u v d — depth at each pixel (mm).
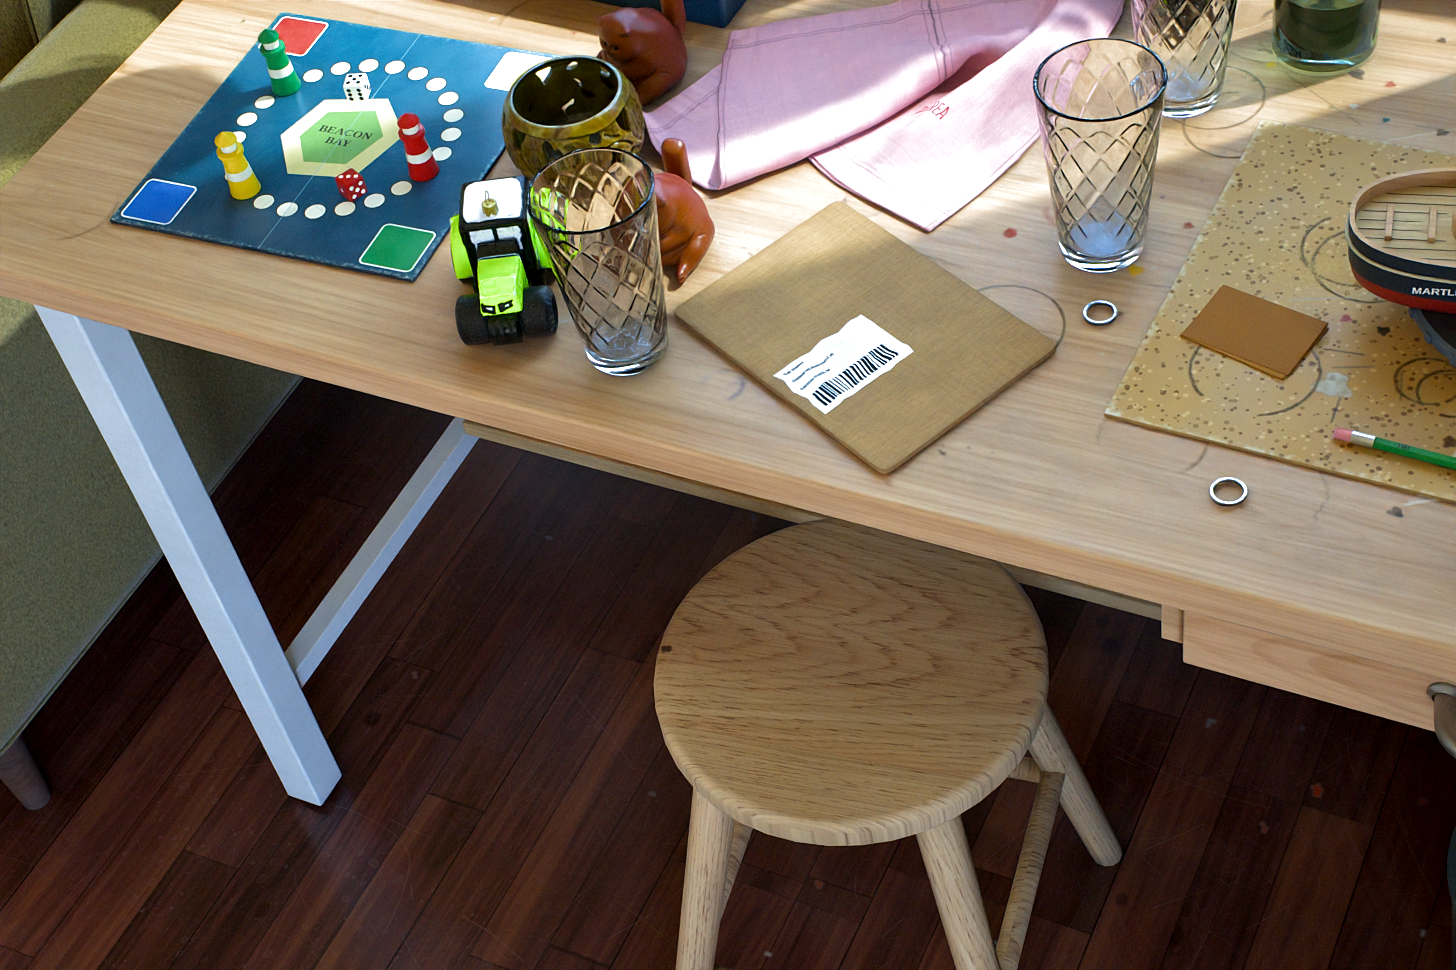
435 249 1556
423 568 2371
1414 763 2050
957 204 1511
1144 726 2114
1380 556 1271
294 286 1553
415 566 2375
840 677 1644
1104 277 1450
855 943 2003
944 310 1443
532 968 2032
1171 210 1483
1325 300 1405
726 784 1591
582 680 2242
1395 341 1374
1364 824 2015
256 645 2002
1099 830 1966
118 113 1712
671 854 2092
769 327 1455
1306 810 2032
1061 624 2207
